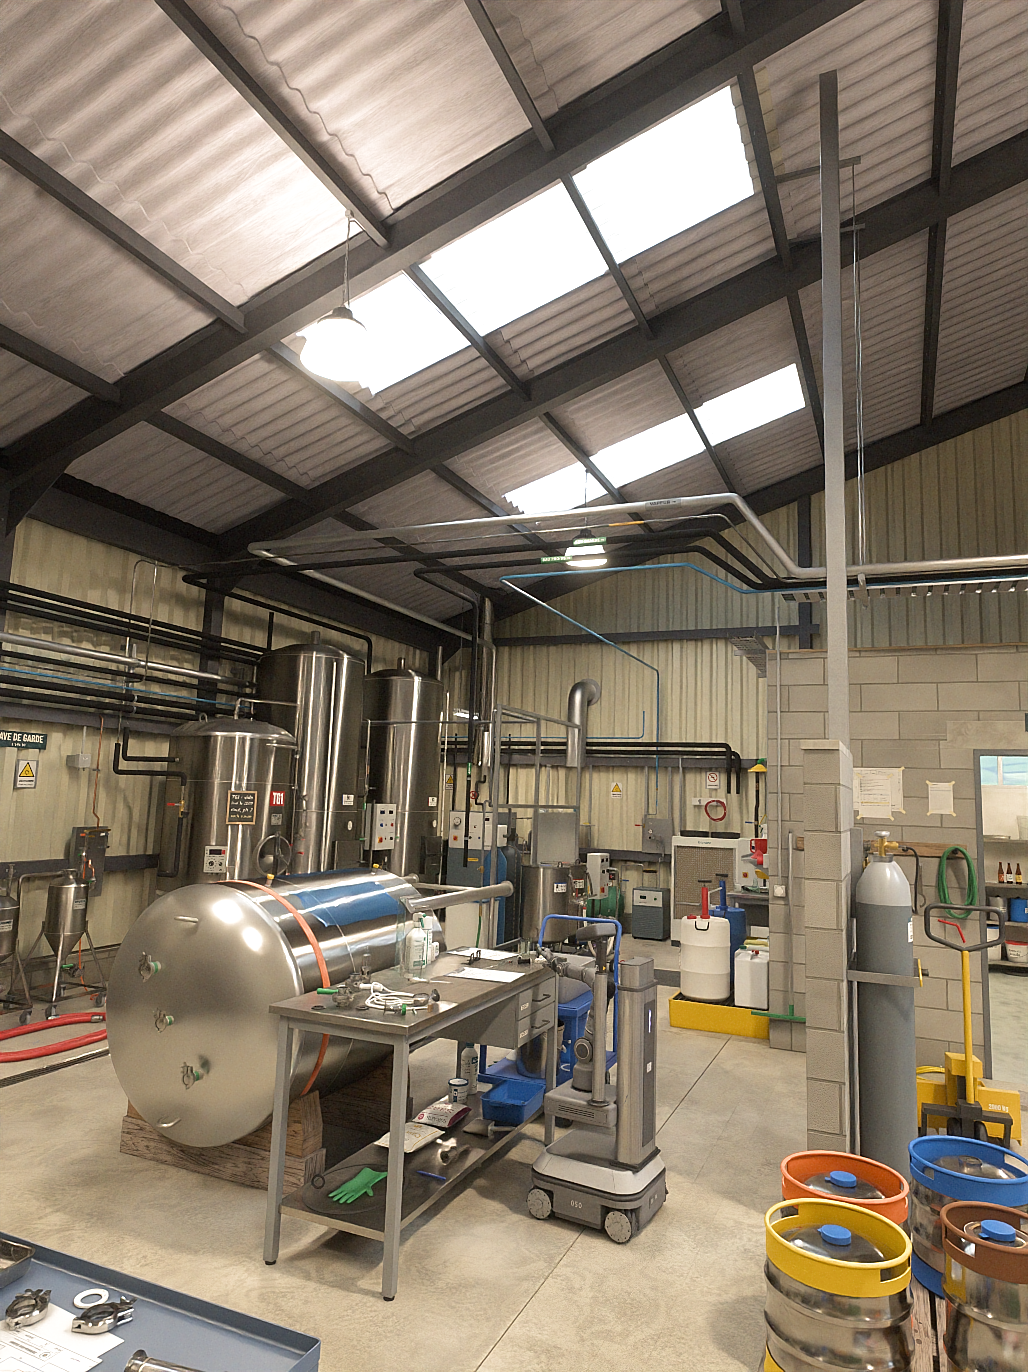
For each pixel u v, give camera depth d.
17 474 6.922
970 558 5.424
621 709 12.142
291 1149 3.751
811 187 6.551
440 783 13.126
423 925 4.091
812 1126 3.588
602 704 12.262
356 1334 2.791
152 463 7.668
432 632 13.160
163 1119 3.719
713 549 11.984
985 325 9.115
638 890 11.136
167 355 6.373
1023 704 5.952
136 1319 1.456
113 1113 4.589
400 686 10.543
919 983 3.649
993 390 10.642
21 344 5.847
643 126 5.191
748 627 11.494
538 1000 4.147
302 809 8.715
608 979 3.806
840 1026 3.599
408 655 12.725
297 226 5.669
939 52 5.589
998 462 10.718
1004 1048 6.496
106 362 6.383
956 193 6.666
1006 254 7.975
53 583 7.396
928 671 6.215
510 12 4.641
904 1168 3.612
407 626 12.493
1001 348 9.679
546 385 7.847
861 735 6.332
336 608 10.922
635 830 11.844
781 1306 2.370
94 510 7.654
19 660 7.093
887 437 11.059
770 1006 6.318
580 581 12.528
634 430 9.345
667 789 11.770
